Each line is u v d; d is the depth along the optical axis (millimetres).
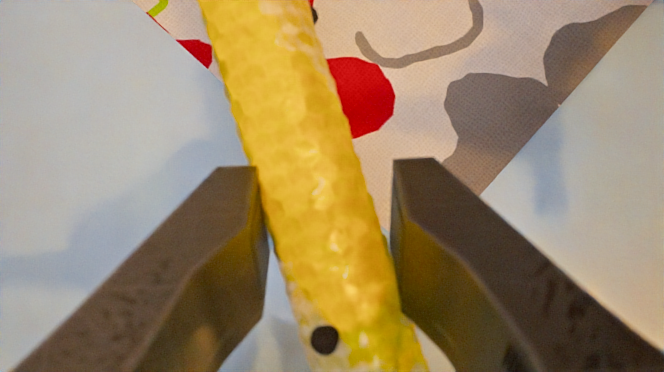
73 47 231
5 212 222
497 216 84
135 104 223
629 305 187
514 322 65
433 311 88
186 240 82
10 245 219
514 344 65
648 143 196
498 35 208
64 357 64
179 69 223
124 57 227
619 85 200
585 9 206
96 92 226
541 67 204
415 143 205
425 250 83
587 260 191
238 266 86
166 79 223
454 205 87
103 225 216
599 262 191
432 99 207
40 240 218
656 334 185
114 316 69
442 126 205
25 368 62
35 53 233
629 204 193
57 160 223
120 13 231
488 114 203
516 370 65
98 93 226
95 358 63
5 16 238
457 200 88
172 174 216
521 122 201
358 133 208
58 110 227
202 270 78
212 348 86
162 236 83
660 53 201
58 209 219
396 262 100
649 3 203
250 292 92
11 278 217
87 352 64
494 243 78
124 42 229
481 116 204
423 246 84
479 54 208
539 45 206
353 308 93
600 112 200
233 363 200
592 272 190
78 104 226
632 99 199
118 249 213
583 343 62
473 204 87
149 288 73
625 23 203
